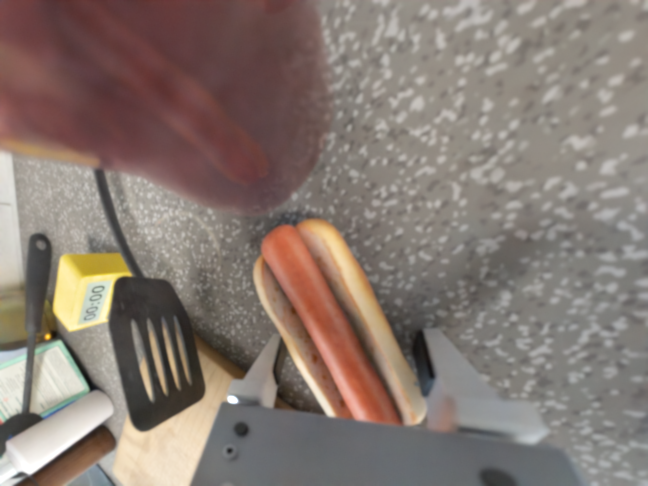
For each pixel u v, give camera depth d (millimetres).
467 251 103
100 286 197
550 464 59
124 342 137
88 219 232
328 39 103
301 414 94
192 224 171
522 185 89
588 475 108
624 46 71
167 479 309
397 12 90
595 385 97
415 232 110
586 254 87
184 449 259
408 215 109
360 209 117
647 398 91
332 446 82
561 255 90
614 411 97
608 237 83
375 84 100
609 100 75
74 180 223
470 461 65
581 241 87
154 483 337
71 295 189
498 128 88
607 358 93
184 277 193
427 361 101
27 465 260
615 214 81
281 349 140
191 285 192
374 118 104
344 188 118
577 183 83
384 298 125
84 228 240
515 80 82
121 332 136
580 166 81
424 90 94
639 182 77
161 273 205
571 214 86
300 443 86
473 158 93
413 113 97
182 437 252
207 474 92
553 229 89
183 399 171
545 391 105
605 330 91
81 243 252
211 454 97
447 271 109
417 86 94
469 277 105
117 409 353
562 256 90
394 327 127
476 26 83
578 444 106
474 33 83
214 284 180
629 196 79
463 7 83
